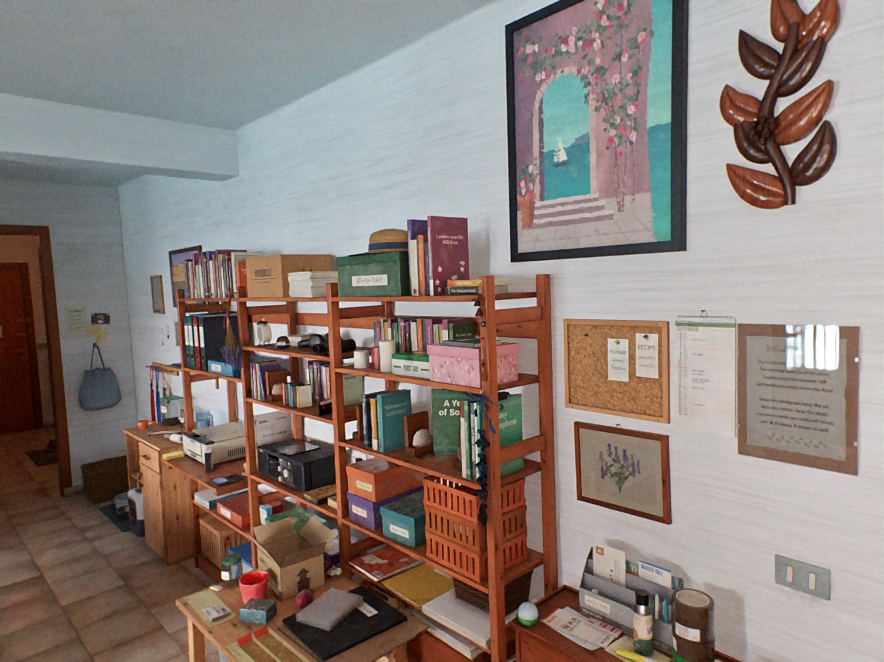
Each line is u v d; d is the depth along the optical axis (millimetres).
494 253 2206
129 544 4289
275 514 3211
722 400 1634
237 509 3434
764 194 1494
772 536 1579
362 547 2602
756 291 1554
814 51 1397
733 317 1601
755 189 1507
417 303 2554
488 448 1844
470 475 1944
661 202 1695
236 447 3572
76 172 4823
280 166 3319
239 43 2386
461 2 2101
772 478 1566
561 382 2031
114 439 5600
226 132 3643
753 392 1570
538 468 2053
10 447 7207
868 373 1396
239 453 3586
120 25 2209
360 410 2468
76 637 3179
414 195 2510
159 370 5075
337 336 2468
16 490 5607
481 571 1937
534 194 2019
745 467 1612
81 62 2551
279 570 2286
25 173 4820
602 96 1804
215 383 4209
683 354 1703
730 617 1680
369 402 2368
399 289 2130
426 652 2184
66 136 3096
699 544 1725
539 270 2059
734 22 1545
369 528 2401
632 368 1821
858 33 1362
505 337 2200
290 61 2587
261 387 3016
